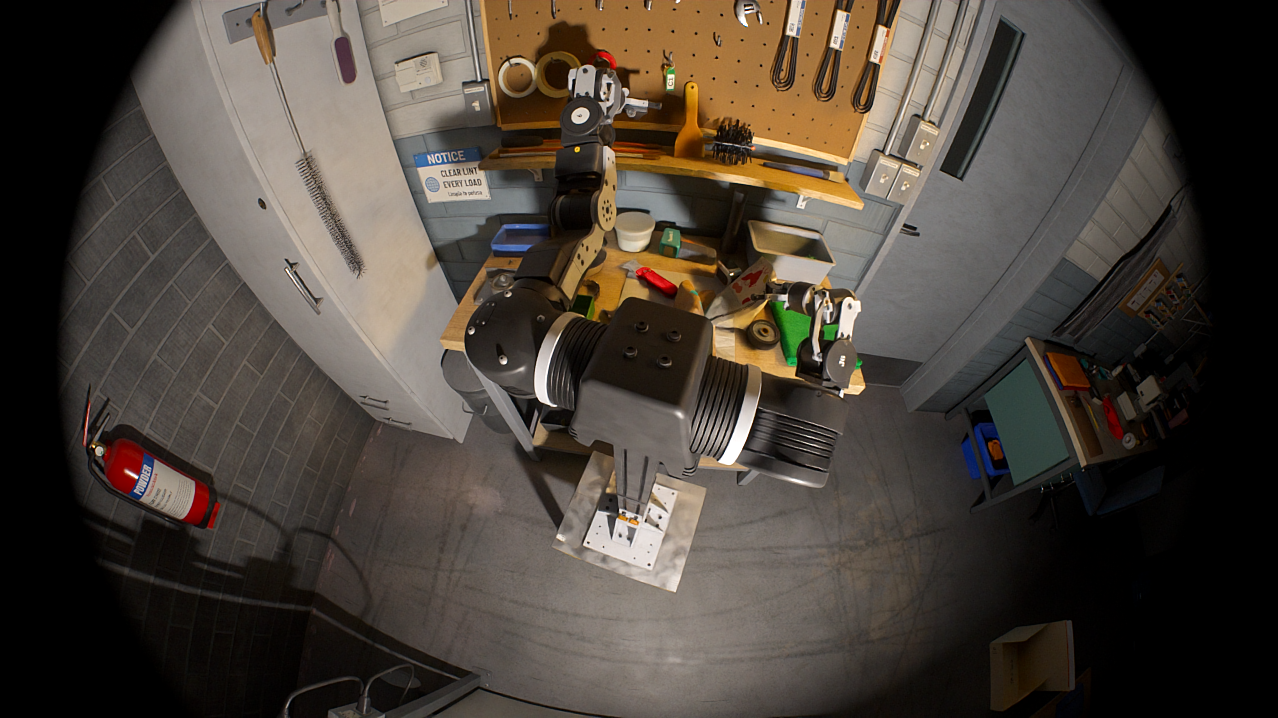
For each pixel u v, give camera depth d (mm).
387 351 935
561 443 1309
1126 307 630
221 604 439
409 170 856
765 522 1314
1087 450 629
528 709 766
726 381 297
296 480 952
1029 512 1168
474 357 322
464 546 1197
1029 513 1164
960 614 927
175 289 415
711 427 288
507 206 968
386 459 1388
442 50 569
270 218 464
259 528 718
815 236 894
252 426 753
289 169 451
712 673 938
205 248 502
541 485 1391
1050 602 782
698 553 1240
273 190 427
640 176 861
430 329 1169
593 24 527
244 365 721
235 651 407
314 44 362
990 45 389
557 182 454
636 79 629
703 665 960
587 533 858
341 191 629
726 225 952
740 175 684
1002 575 987
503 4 478
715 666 955
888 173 673
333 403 1202
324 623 850
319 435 1108
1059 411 801
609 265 883
